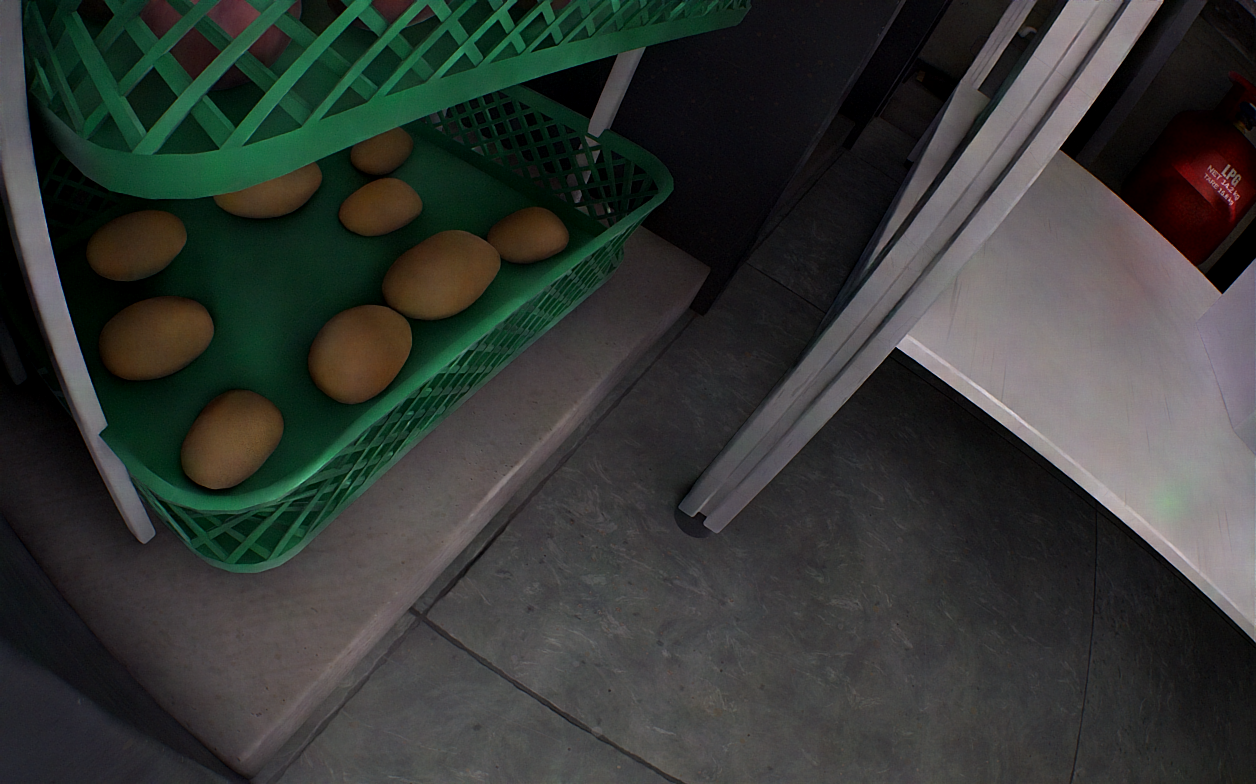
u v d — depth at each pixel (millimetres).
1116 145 1583
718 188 609
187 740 209
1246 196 1116
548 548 477
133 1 105
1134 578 687
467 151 612
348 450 305
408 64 173
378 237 513
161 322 341
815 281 829
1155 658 607
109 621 277
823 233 923
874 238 503
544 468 520
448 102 208
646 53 559
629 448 561
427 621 411
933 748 458
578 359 521
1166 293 750
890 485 638
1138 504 369
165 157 133
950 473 682
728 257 648
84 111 152
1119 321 571
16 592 106
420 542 383
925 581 572
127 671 268
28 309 350
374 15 147
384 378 391
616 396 593
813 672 477
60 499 304
